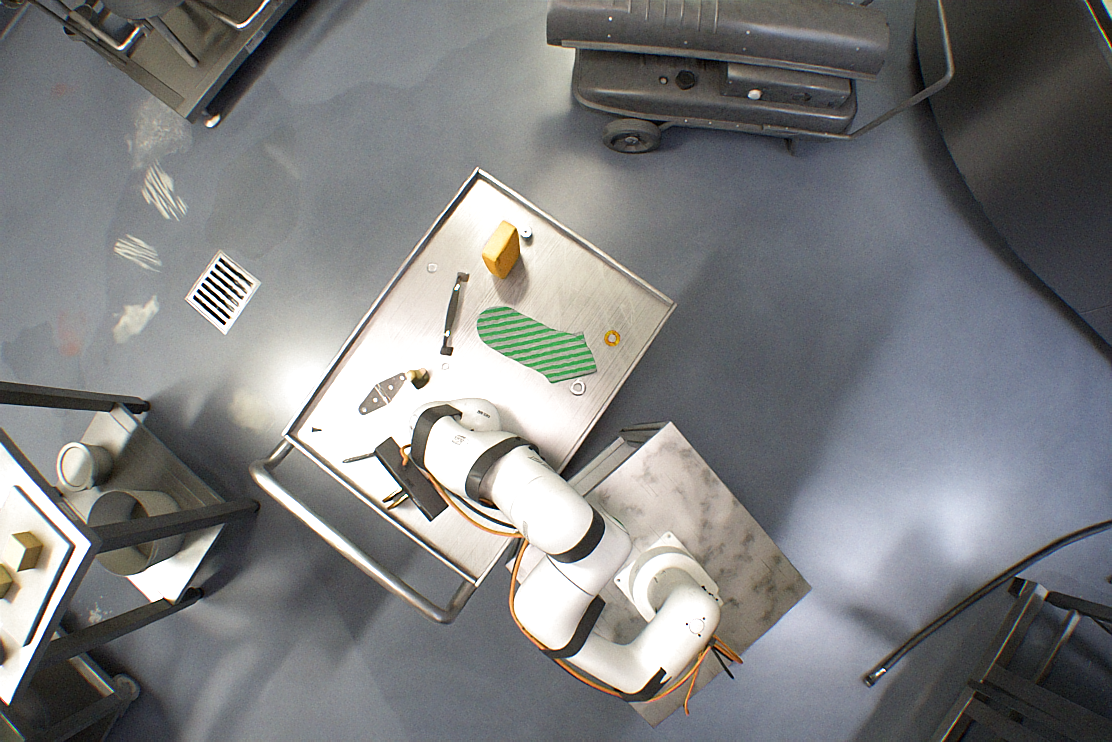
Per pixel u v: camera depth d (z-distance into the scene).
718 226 1.954
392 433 1.087
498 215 1.132
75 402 1.517
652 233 1.952
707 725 1.771
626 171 1.976
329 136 1.996
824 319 1.919
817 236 1.951
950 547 1.830
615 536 0.752
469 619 1.815
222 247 1.952
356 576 1.830
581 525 0.709
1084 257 1.562
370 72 2.023
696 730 1.770
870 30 1.521
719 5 1.527
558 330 1.107
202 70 1.873
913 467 1.862
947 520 1.841
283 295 1.932
